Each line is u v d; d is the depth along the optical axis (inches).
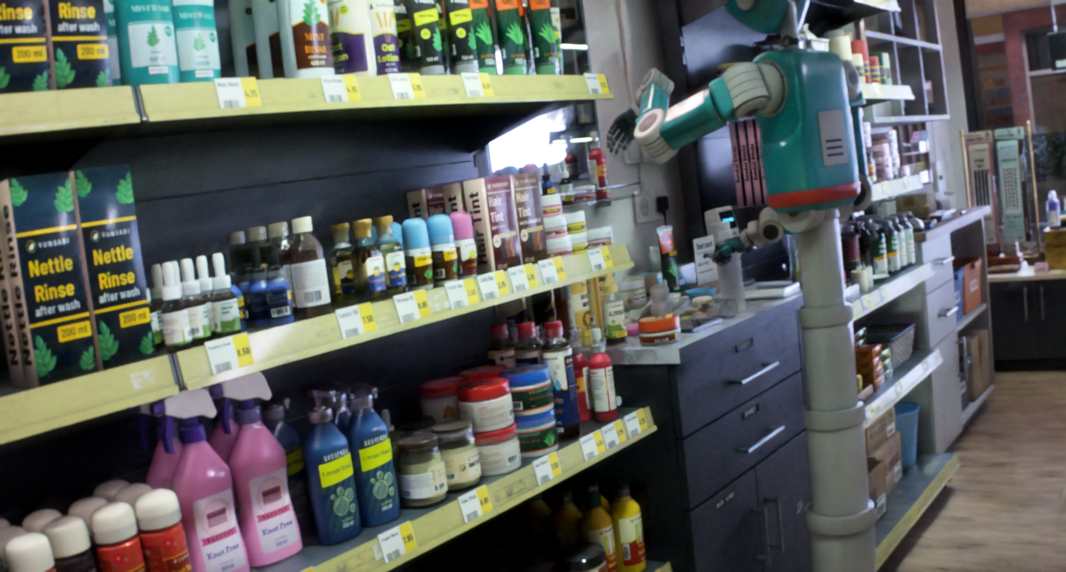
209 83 46.32
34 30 40.14
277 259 51.36
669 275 101.82
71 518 41.94
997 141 198.25
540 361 70.50
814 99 73.38
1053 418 160.54
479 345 83.08
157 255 59.79
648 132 77.68
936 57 172.22
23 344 40.66
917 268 130.95
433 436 59.16
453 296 59.11
